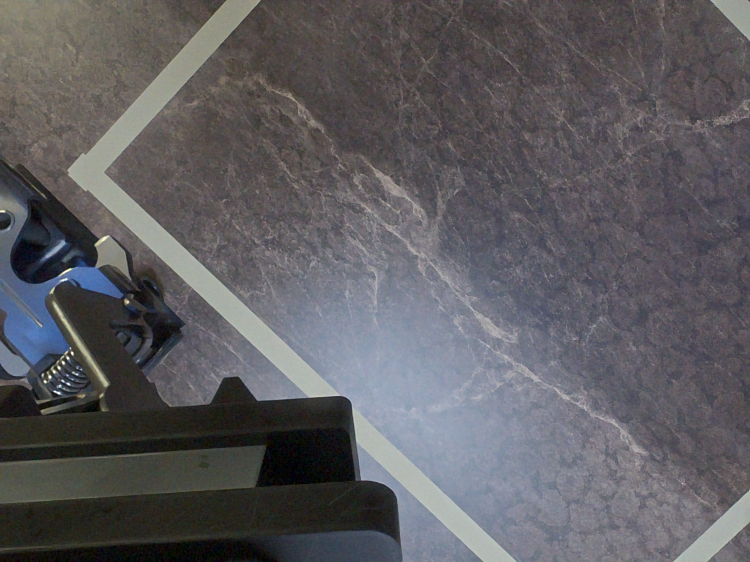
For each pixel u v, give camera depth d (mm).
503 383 503
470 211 493
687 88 481
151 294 194
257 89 489
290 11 483
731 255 490
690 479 506
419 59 484
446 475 511
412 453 510
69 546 57
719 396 500
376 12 481
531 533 513
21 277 191
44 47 490
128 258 193
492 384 504
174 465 71
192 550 57
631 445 505
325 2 482
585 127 485
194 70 488
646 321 496
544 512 512
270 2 483
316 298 501
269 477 73
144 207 499
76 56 490
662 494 508
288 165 493
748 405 500
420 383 505
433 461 510
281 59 486
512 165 489
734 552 511
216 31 485
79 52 490
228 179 495
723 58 478
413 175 491
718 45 477
